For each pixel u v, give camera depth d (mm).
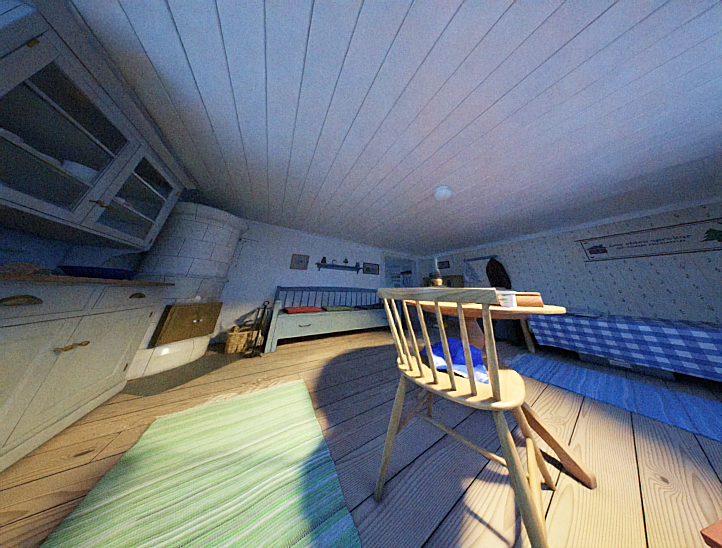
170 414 733
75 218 664
